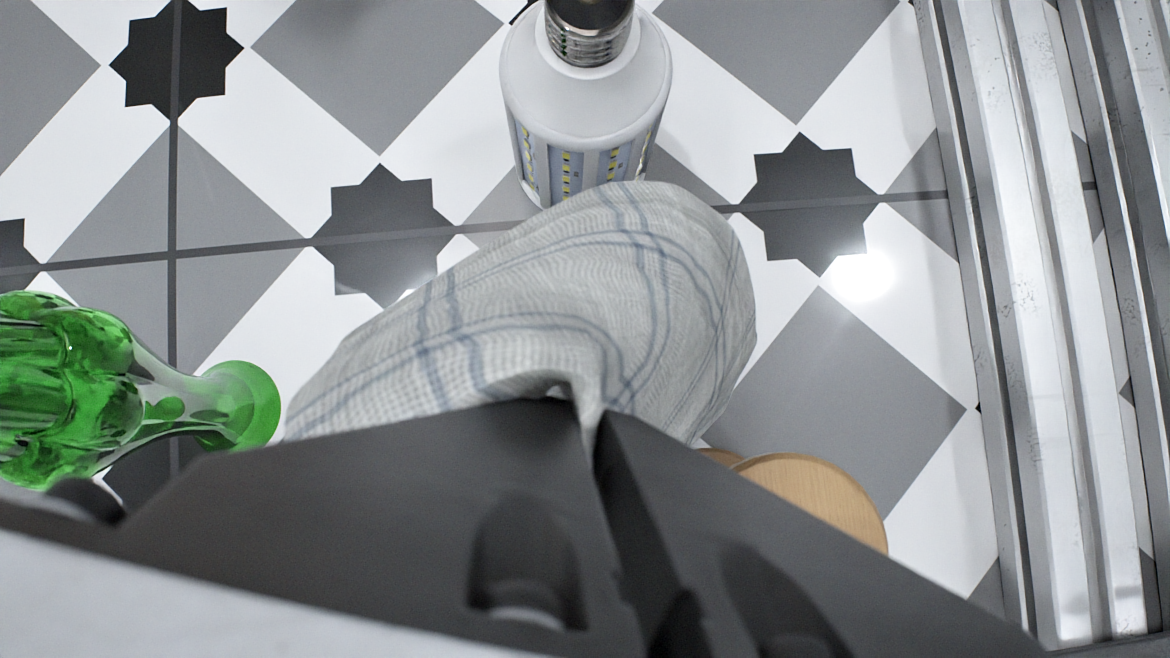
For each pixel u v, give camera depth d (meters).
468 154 0.348
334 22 0.356
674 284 0.135
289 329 0.336
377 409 0.090
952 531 0.326
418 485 0.061
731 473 0.088
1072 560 0.285
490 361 0.089
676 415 0.160
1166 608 0.316
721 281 0.164
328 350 0.334
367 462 0.062
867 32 0.358
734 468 0.207
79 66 0.353
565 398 0.111
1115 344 0.338
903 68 0.356
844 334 0.337
